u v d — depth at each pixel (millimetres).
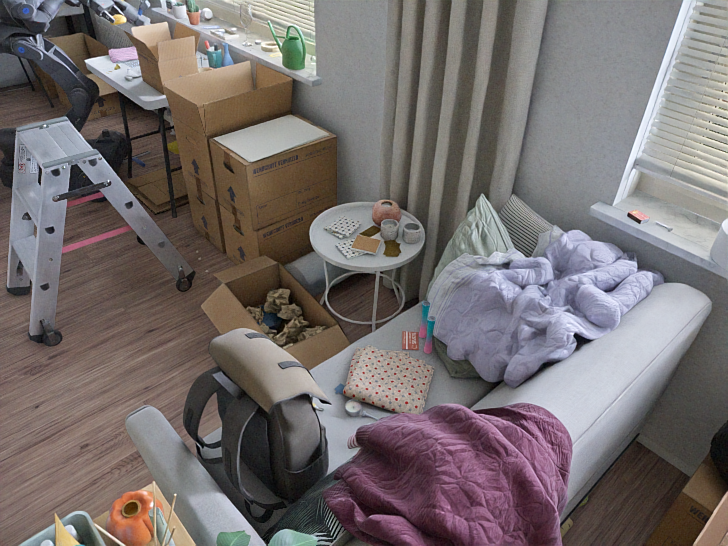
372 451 1234
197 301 2629
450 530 945
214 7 3385
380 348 1835
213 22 3346
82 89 3084
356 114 2554
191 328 2487
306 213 2687
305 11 2644
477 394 1703
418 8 1900
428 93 1995
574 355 1394
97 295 2643
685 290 1545
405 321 1944
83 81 3103
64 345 2384
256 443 1298
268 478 1344
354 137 2632
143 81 2875
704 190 1619
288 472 1283
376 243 2141
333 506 1085
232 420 1204
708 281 1650
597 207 1776
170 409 2138
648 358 1340
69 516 935
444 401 1674
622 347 1354
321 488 1259
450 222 2315
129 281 2731
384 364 1733
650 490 1923
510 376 1462
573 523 1824
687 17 1475
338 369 1760
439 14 1834
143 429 1345
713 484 1582
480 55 1772
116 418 2099
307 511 1165
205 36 3182
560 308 1496
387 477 1134
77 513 940
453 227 2317
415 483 1054
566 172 1862
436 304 1822
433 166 2113
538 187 1970
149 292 2671
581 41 1647
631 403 1369
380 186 2495
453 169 2161
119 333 2450
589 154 1774
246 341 1298
